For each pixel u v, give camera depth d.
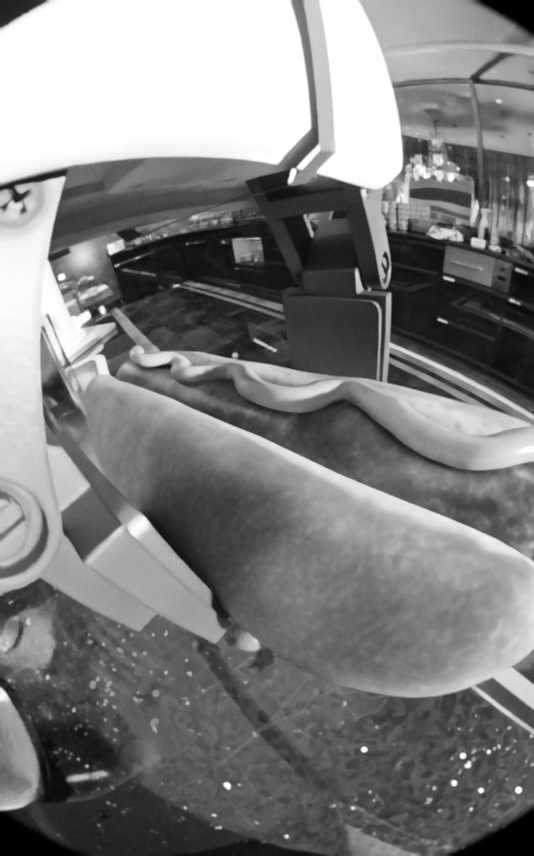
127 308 4.133
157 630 0.119
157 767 0.057
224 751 0.068
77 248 3.590
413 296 1.705
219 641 0.114
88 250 3.731
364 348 0.072
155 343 2.692
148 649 0.110
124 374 0.099
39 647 0.102
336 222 0.068
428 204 1.702
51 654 0.100
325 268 0.068
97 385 0.089
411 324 1.845
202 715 0.083
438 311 1.602
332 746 0.066
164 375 0.085
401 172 2.965
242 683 0.096
